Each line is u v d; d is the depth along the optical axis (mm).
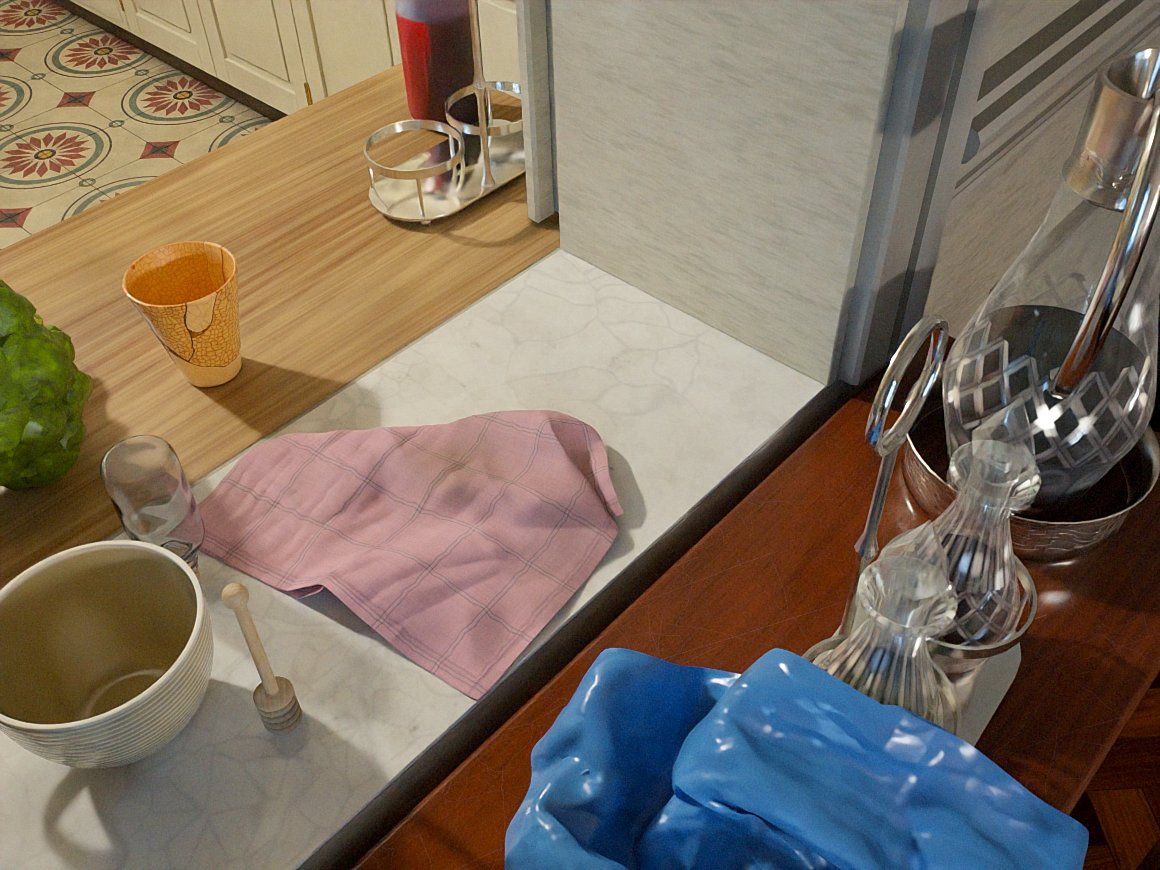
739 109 686
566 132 806
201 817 548
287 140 1020
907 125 626
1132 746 1563
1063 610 632
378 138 926
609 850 526
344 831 548
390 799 569
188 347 741
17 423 647
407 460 696
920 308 751
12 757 573
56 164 2728
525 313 828
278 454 705
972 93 640
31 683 567
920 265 721
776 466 765
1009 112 704
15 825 546
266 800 554
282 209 938
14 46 3196
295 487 690
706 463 715
